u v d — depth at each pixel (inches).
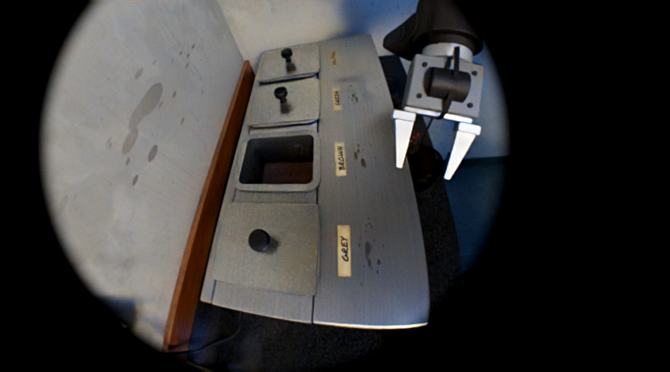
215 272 10.22
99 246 10.13
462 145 8.59
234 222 11.51
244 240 10.79
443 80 7.86
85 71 9.91
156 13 14.79
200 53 20.37
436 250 13.77
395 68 24.91
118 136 11.94
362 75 15.63
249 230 11.02
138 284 12.14
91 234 9.80
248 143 14.88
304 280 8.99
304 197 11.60
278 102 15.96
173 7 16.58
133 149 12.94
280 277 9.33
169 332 13.02
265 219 11.11
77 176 9.44
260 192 12.54
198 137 19.59
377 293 8.18
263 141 14.98
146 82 14.08
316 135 13.38
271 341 13.48
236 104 25.81
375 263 8.87
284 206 11.22
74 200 9.16
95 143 10.52
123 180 12.10
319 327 13.28
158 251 14.14
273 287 9.16
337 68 16.86
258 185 12.53
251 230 10.99
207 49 21.57
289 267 9.47
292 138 14.22
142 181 13.46
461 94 7.70
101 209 10.57
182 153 17.42
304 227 10.32
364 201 10.56
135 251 12.35
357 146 12.43
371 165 11.53
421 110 9.26
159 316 13.20
